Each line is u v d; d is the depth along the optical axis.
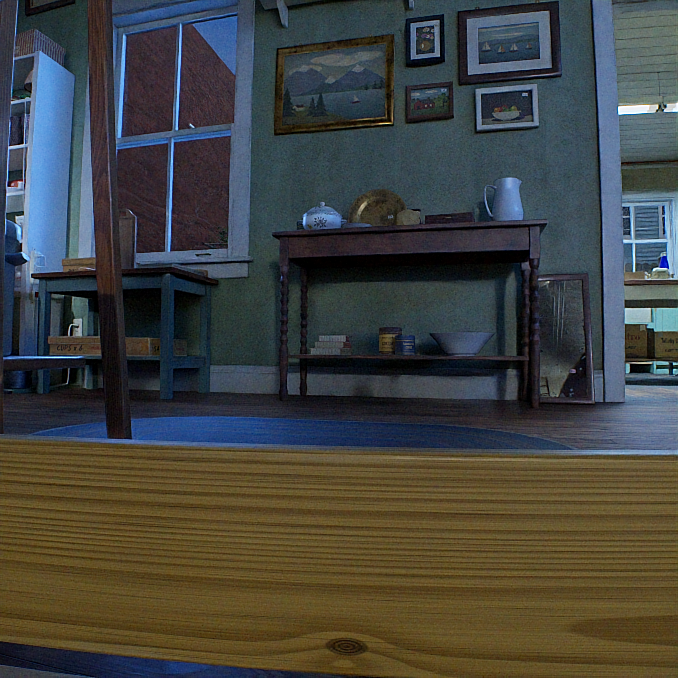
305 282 2.592
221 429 1.406
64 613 0.131
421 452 0.125
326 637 0.125
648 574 0.118
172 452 0.130
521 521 0.121
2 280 0.442
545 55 2.409
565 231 2.378
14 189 2.830
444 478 0.123
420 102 2.536
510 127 2.417
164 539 0.129
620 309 2.293
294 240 2.300
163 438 1.246
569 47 2.395
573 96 2.385
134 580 0.130
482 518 0.122
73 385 2.892
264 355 2.709
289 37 2.736
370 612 0.124
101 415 1.701
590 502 0.120
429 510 0.123
